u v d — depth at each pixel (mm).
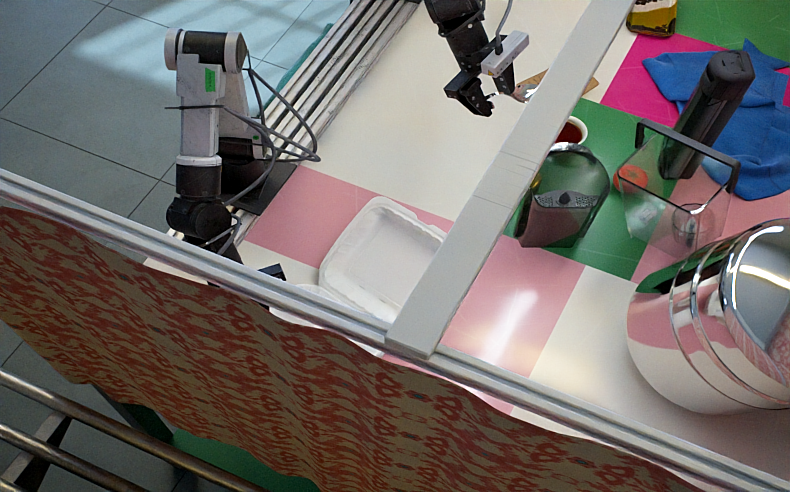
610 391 1422
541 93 789
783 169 1631
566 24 1824
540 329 1476
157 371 1087
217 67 1168
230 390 996
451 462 864
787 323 1137
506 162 750
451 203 1599
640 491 701
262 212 1544
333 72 1711
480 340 1464
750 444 1382
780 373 1136
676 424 1396
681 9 1851
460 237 712
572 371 1439
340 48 1742
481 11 1302
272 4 2894
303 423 986
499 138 1674
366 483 1151
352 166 1636
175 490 2095
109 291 856
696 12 1847
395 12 1793
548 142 762
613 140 1676
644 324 1325
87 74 2733
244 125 1401
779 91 1739
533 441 684
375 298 1499
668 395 1341
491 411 665
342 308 696
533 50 1787
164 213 2483
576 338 1468
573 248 1555
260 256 1538
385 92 1726
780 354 1133
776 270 1161
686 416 1403
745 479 637
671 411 1407
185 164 1194
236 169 1494
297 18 2867
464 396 677
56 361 1311
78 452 2137
